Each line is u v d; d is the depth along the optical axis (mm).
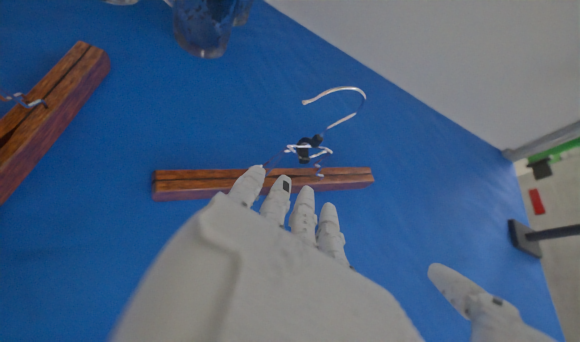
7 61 294
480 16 466
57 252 239
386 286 362
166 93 354
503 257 491
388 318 75
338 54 567
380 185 444
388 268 376
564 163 1238
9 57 297
